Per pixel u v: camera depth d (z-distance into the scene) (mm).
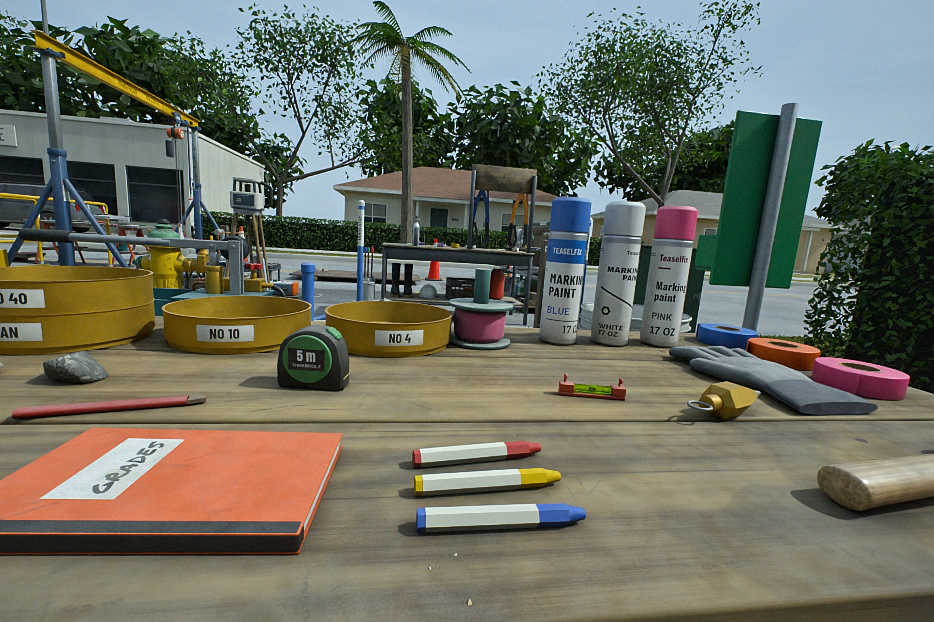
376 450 351
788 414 491
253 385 473
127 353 554
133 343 600
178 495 257
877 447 419
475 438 383
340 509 274
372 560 233
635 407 482
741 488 329
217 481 274
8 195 4977
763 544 267
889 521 299
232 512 245
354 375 527
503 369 590
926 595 240
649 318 787
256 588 211
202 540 227
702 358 634
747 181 1253
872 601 234
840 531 285
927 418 513
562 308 736
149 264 3344
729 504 307
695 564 246
